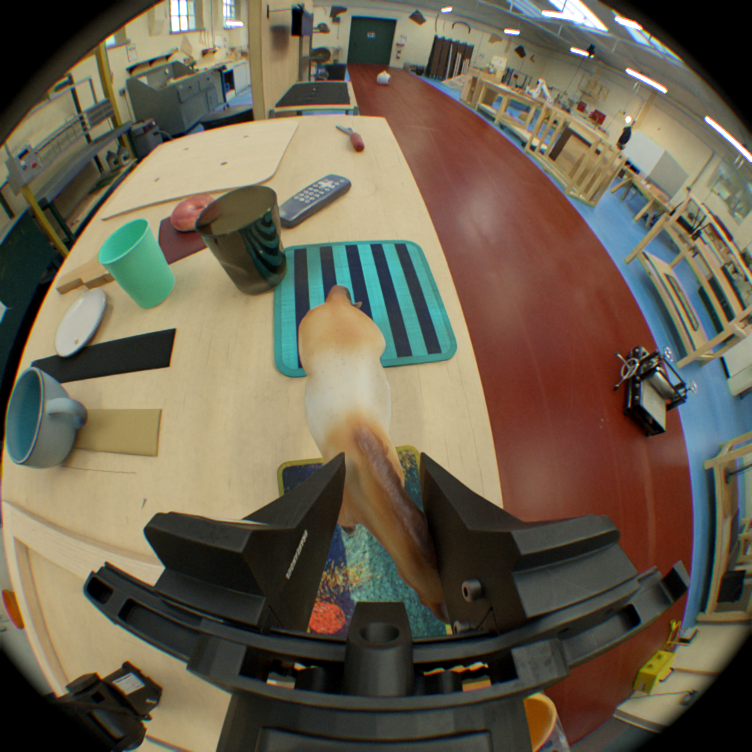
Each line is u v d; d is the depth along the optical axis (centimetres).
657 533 99.1
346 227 37.2
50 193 73.8
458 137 264.1
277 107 127.7
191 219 33.1
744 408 172.8
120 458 21.8
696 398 148.7
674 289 167.9
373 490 11.2
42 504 16.5
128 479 21.1
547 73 567.1
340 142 50.9
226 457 23.8
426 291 33.1
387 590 20.4
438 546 8.7
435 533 9.1
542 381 130.4
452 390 28.8
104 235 34.7
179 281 31.1
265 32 64.8
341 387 14.2
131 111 155.4
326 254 34.0
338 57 637.9
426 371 29.4
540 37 394.5
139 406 24.3
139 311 28.8
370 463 11.8
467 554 6.3
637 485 111.8
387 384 16.0
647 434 124.0
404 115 284.5
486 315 142.2
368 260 34.2
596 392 132.4
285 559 6.0
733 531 73.5
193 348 27.6
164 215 36.8
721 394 163.5
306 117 59.5
